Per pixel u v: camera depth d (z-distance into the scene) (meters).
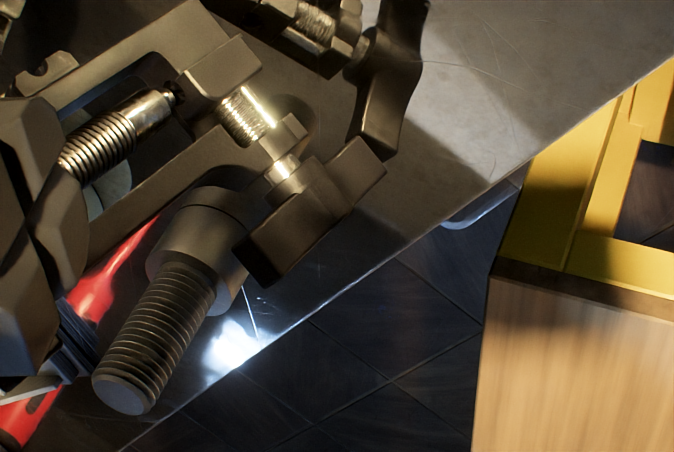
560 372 0.586
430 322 1.872
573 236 0.572
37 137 0.090
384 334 1.946
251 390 2.258
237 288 0.344
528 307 0.557
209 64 0.269
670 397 0.567
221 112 0.276
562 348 0.571
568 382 0.589
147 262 0.344
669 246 1.544
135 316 0.326
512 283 0.549
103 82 0.253
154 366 0.317
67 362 0.443
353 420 2.194
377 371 2.042
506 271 0.553
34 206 0.092
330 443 2.294
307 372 2.130
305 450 2.355
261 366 2.177
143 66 0.269
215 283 0.339
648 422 0.589
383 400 2.101
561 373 0.586
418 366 1.983
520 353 0.587
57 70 0.247
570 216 0.577
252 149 0.269
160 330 0.322
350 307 1.926
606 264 0.556
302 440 2.329
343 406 2.175
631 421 0.593
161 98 0.260
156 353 0.318
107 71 0.254
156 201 0.248
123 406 0.319
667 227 1.524
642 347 0.547
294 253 0.266
